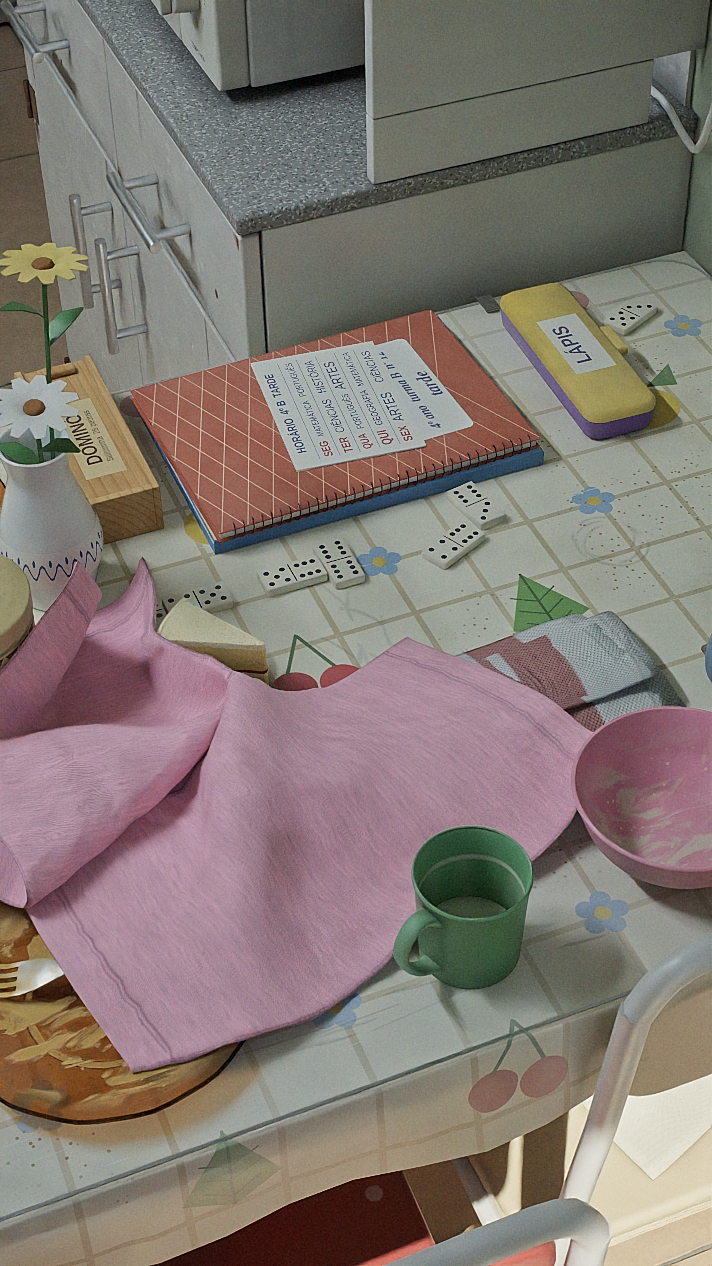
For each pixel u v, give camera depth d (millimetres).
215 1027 1104
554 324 1599
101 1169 1061
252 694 1241
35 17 2125
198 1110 1087
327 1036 1123
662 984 1015
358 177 1604
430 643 1364
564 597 1397
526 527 1455
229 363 1617
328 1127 1098
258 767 1196
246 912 1139
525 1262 963
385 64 1524
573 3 1555
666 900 1192
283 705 1262
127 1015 1112
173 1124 1081
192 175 1667
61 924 1161
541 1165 1393
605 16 1575
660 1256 1838
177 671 1290
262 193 1588
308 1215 1367
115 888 1181
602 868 1211
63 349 2956
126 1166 1062
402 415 1521
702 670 1340
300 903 1168
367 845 1206
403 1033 1123
